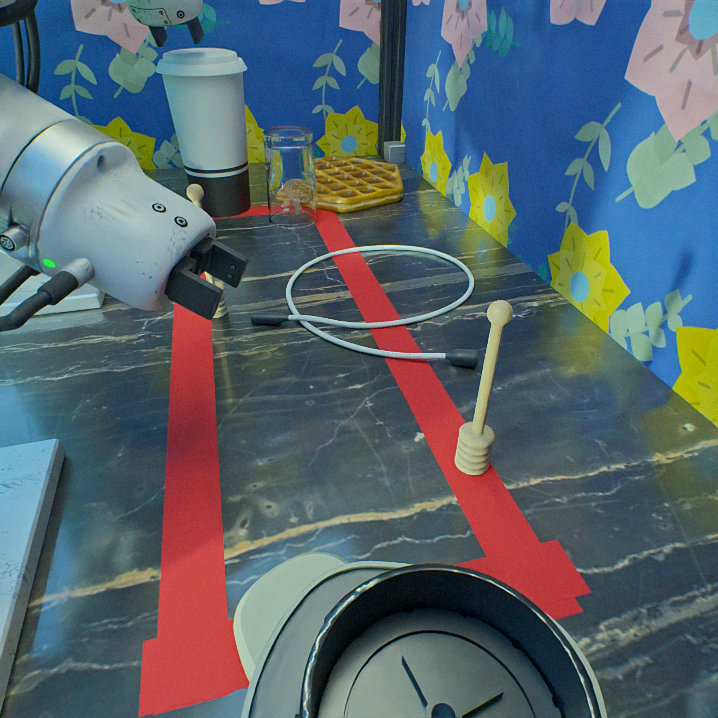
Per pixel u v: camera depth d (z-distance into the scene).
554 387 0.381
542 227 0.505
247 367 0.398
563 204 0.469
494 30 0.535
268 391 0.375
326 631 0.108
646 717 0.211
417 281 0.512
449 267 0.537
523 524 0.285
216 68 0.545
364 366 0.400
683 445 0.334
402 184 0.698
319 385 0.381
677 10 0.331
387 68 0.779
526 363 0.404
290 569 0.247
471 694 0.113
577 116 0.435
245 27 0.730
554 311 0.467
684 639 0.236
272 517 0.288
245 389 0.377
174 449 0.328
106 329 0.440
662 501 0.298
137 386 0.379
